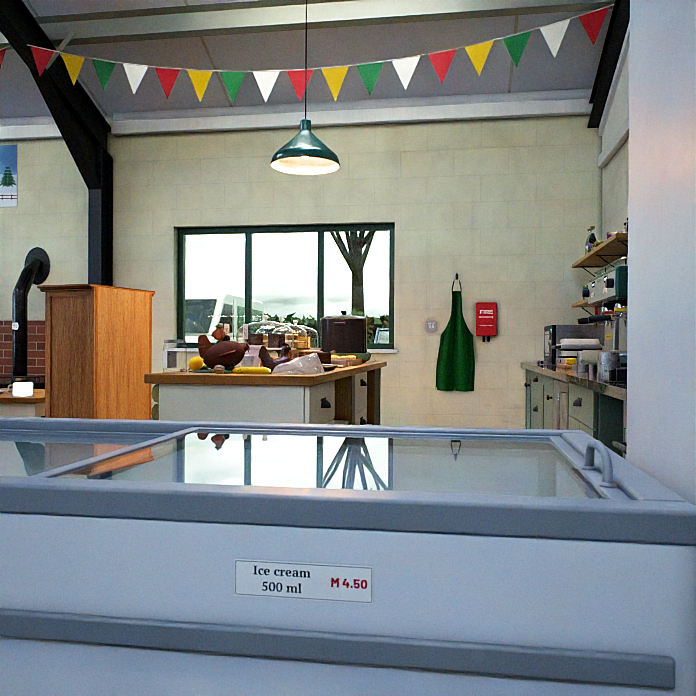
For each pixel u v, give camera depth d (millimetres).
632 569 681
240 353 2778
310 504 732
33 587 783
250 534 742
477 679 705
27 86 6062
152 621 751
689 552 677
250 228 6247
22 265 6503
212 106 6156
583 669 678
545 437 1280
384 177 5965
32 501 782
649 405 1167
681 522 674
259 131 6138
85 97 5937
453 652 697
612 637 685
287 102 6046
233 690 746
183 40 5453
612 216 5288
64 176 6432
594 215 5694
